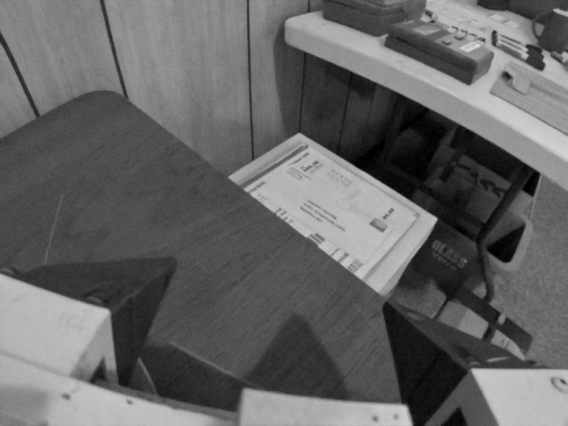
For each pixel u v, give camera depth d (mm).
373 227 577
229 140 741
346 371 200
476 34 669
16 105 359
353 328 219
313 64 804
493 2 881
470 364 83
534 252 1171
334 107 1004
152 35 460
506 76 511
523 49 612
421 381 99
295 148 713
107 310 68
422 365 100
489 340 538
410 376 106
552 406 66
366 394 190
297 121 900
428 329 110
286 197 614
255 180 641
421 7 608
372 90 1132
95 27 385
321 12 654
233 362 201
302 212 592
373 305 231
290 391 52
